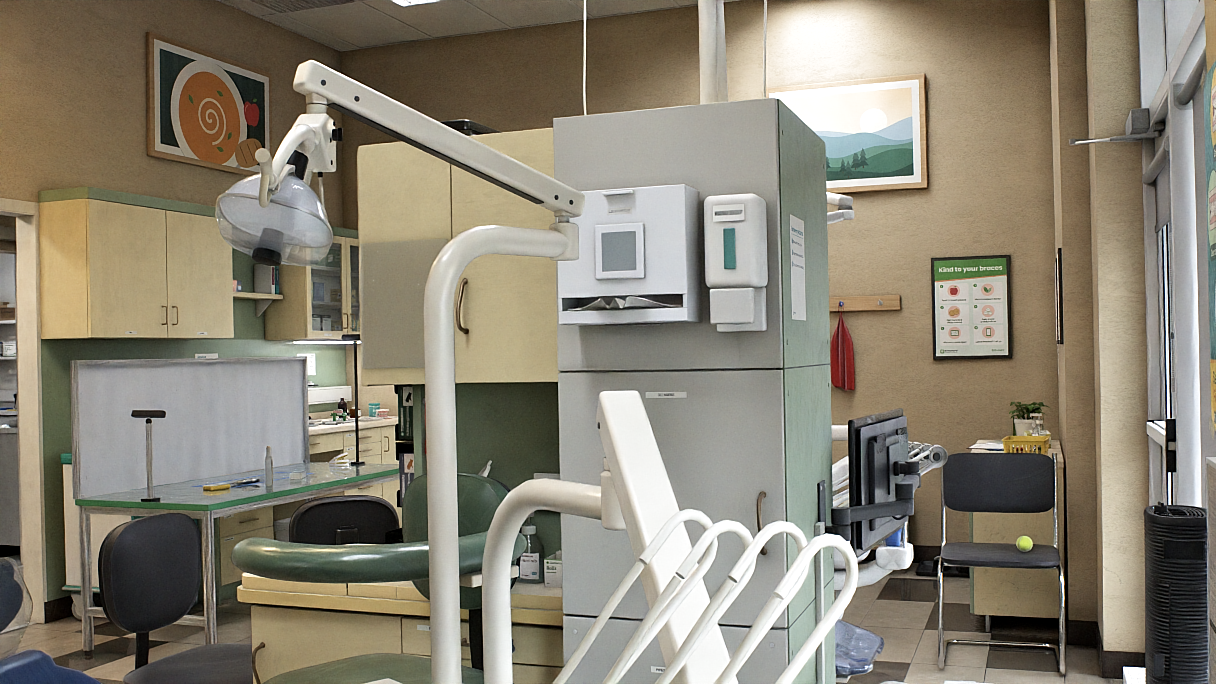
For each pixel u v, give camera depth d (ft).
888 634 17.567
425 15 25.227
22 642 17.923
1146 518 8.893
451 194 8.452
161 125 21.989
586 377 7.750
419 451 8.786
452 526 6.140
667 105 25.100
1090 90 15.596
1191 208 11.571
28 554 19.311
